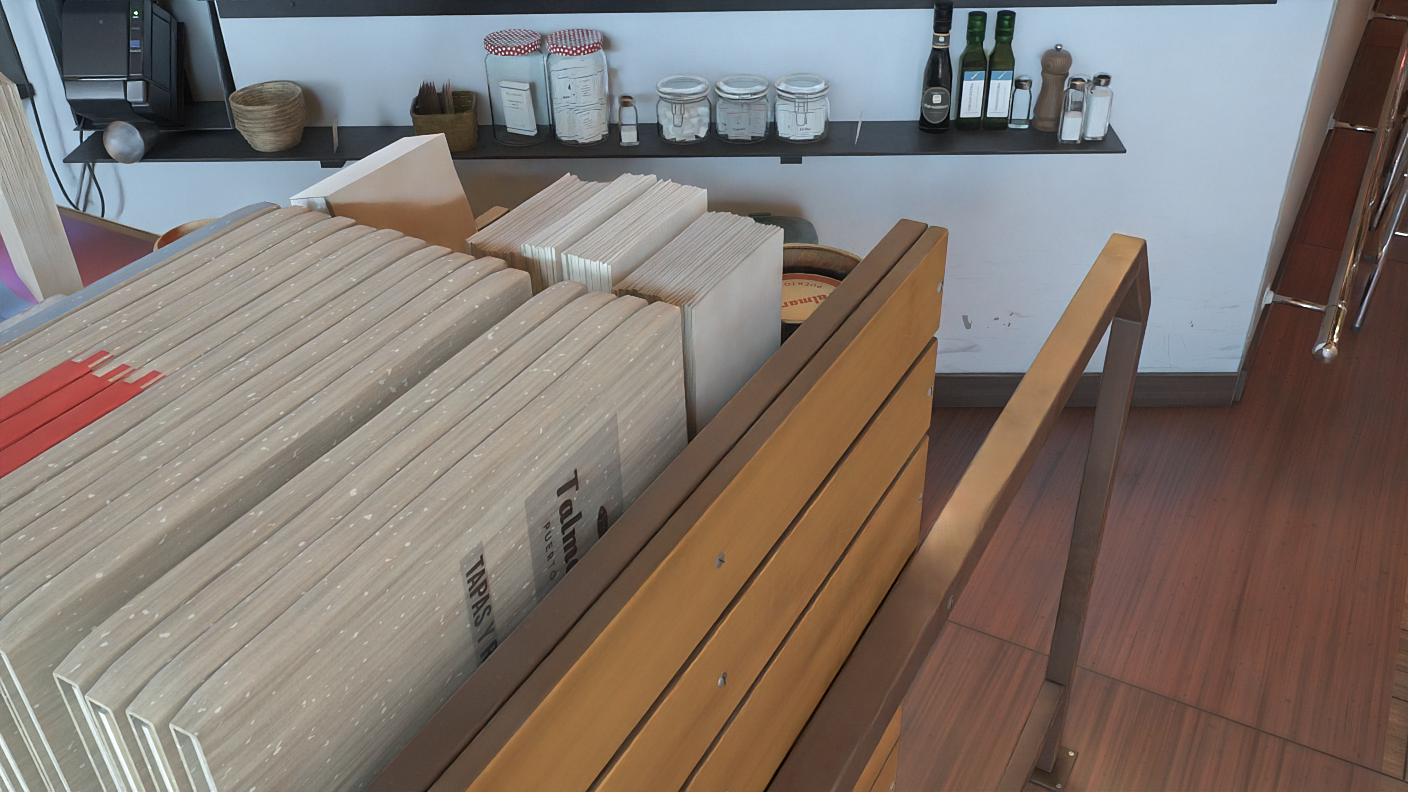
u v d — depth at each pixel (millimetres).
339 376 539
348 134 2248
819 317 640
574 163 2311
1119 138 2250
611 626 461
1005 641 2023
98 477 483
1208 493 2326
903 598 806
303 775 424
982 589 2125
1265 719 1876
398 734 469
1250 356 2575
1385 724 1863
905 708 1911
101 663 401
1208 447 2444
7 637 413
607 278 642
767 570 597
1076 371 1043
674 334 587
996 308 2458
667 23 2158
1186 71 2177
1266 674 1951
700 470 535
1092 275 1157
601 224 685
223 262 628
